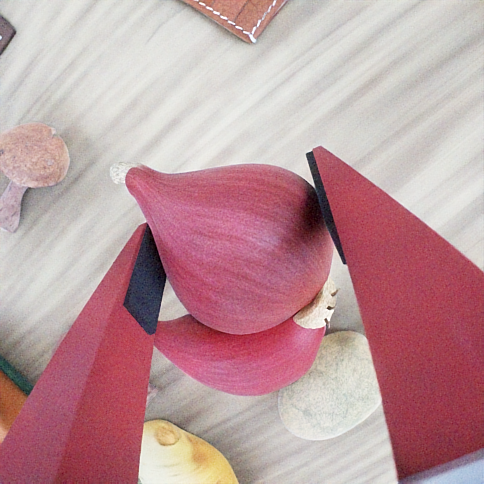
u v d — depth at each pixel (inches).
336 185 3.44
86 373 2.92
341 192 3.32
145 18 7.15
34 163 7.00
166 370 8.82
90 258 8.45
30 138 7.11
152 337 3.91
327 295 4.19
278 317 3.87
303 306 4.19
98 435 2.69
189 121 7.51
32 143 7.11
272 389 4.52
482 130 6.76
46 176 7.15
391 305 2.18
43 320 9.03
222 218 3.62
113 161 7.89
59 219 8.35
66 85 7.66
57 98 7.75
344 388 6.39
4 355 9.53
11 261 8.79
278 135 7.35
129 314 3.71
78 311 8.80
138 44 7.29
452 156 6.97
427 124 6.91
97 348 3.12
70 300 8.77
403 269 2.34
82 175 8.05
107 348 3.23
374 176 7.27
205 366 4.41
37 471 2.26
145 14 7.13
